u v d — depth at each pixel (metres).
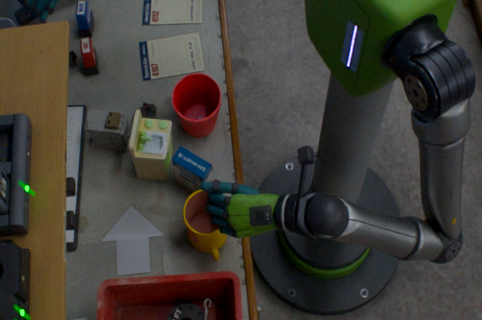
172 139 1.485
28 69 1.296
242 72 2.679
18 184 1.148
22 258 1.086
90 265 1.395
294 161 2.465
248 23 2.776
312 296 2.259
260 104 2.618
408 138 2.553
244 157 2.526
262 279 2.327
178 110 1.482
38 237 1.154
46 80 1.285
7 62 1.303
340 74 1.397
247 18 2.786
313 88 2.646
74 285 1.377
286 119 2.590
